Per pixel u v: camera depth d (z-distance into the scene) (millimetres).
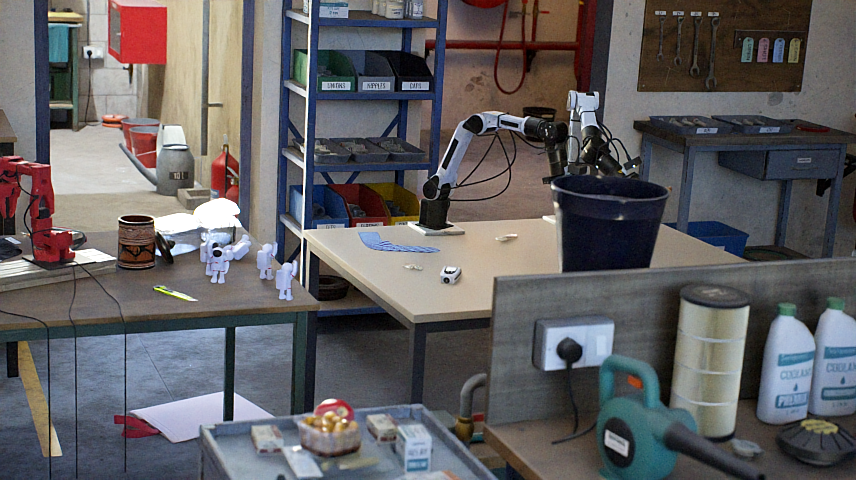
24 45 5386
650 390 2311
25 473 4265
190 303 3524
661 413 2302
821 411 2749
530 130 3946
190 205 7844
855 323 2728
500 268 3866
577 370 2648
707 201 6808
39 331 3351
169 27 9246
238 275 3804
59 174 8583
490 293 3613
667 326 2702
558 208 2777
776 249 6884
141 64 10320
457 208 8281
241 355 5455
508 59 11160
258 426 2551
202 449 2540
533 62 11253
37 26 5539
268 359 5427
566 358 2529
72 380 5077
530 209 8369
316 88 5422
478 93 11136
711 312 2532
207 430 2531
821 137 6368
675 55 6501
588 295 2613
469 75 11065
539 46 11050
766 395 2687
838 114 6977
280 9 5738
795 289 2800
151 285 3662
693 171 6731
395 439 2591
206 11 7704
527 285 2557
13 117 5440
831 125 6978
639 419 2308
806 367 2684
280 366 5355
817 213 7088
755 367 2813
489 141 10665
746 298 2553
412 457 2439
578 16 11156
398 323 5981
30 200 3681
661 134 6282
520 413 2624
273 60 5783
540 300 2576
